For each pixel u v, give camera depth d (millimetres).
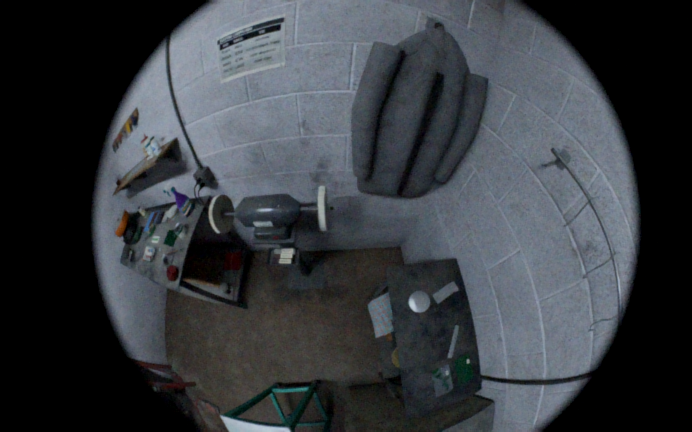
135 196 447
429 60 323
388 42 338
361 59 396
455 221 827
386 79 371
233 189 804
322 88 477
